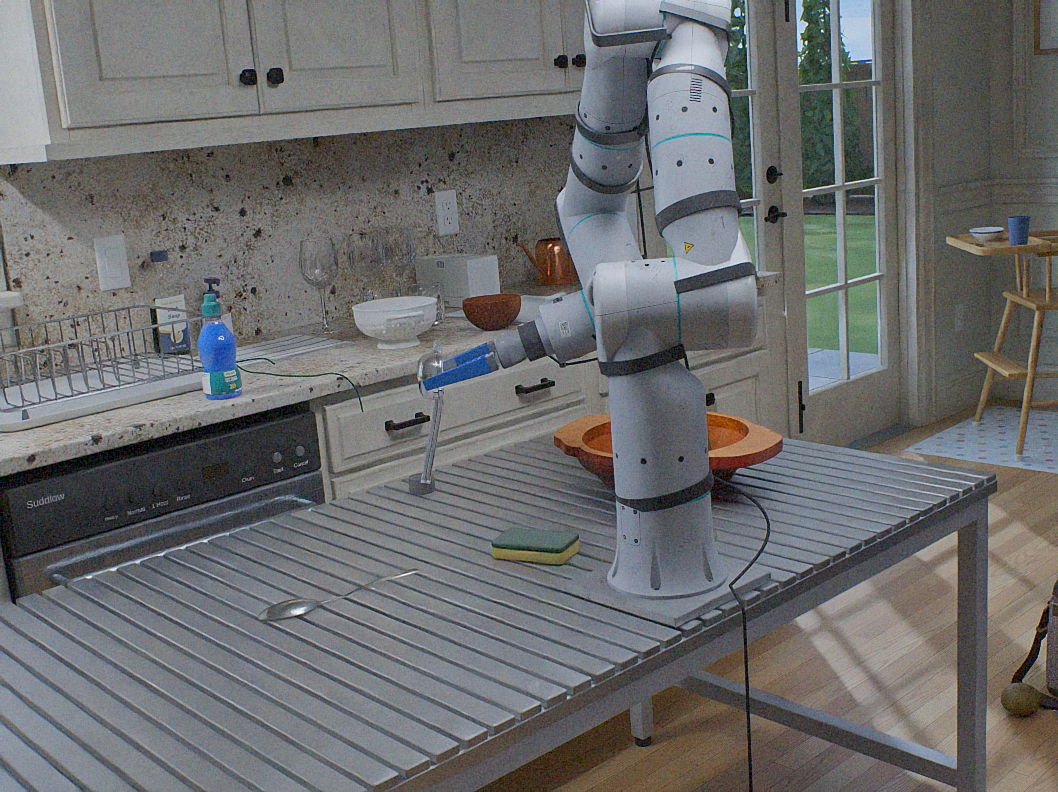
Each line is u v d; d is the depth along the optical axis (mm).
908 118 4886
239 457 2274
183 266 2827
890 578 3601
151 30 2381
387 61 2767
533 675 1466
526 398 2765
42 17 2257
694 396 1581
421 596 1719
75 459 2150
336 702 1424
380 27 2735
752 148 4378
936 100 4972
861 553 1796
